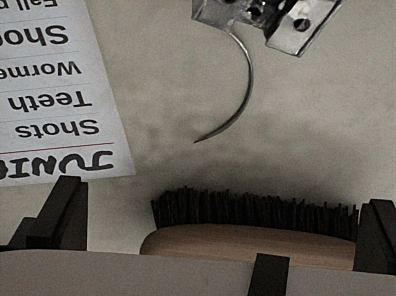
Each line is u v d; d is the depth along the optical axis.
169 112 0.374
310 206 0.431
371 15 0.332
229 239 0.392
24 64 0.347
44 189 0.417
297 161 0.402
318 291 0.135
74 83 0.356
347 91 0.365
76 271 0.136
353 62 0.351
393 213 0.200
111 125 0.377
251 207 0.416
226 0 0.305
